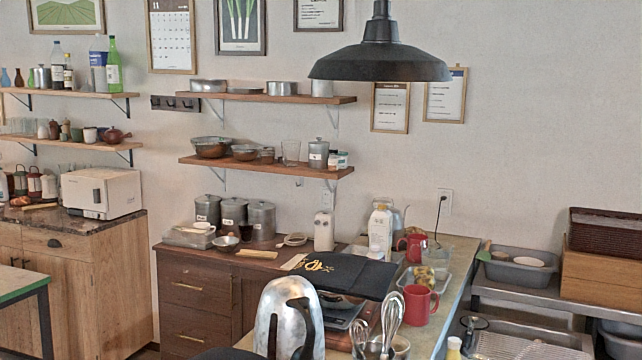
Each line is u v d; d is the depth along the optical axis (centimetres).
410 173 243.3
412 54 104.4
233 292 242.5
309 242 263.0
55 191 325.0
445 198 233.5
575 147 214.4
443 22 225.2
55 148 330.1
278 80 261.0
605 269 192.7
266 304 123.9
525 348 183.5
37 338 303.2
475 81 224.6
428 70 102.7
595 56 205.8
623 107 205.3
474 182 232.6
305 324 116.9
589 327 207.5
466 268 201.1
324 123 255.6
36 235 287.6
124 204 294.1
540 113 217.0
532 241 227.7
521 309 235.1
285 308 121.7
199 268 247.8
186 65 279.7
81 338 288.9
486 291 209.2
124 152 308.9
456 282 188.2
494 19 217.2
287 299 122.1
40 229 285.5
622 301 192.5
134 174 298.9
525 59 215.5
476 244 228.0
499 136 224.9
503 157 225.9
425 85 231.1
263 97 241.1
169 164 297.6
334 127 252.3
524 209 226.5
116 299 294.5
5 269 248.4
